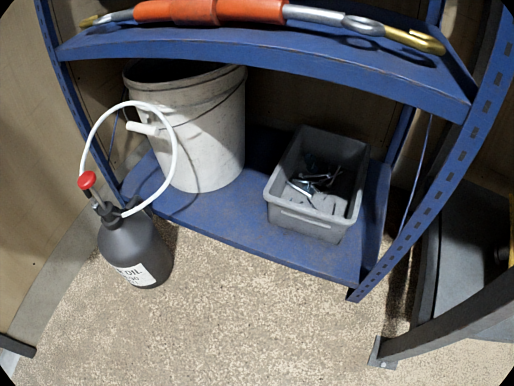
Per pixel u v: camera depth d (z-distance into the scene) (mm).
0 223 432
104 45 362
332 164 848
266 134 952
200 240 831
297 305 696
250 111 980
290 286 732
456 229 603
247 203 767
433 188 319
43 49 416
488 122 215
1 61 318
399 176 906
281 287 731
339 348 610
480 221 611
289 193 780
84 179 461
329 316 670
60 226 642
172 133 542
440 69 269
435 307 480
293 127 958
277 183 696
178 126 550
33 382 462
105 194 804
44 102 484
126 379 544
